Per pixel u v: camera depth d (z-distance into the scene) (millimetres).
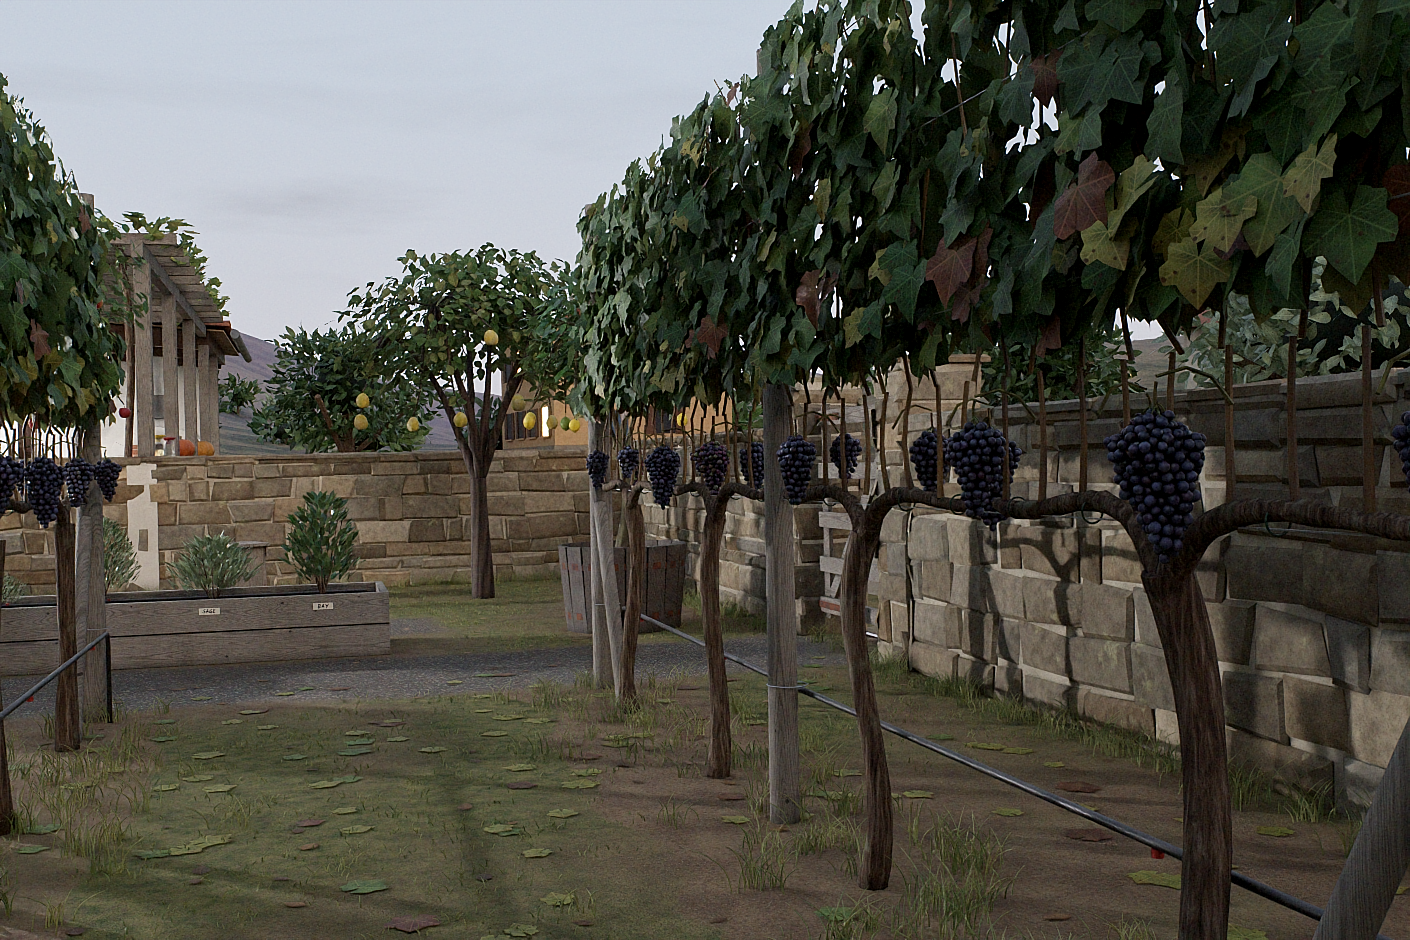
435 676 5814
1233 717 3669
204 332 15538
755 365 3033
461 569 10449
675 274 3911
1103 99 1770
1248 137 1573
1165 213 1665
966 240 2162
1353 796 3254
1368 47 1352
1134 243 1687
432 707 5061
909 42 2551
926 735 4359
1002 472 2468
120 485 9804
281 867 3056
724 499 3782
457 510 10434
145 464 9849
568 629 7324
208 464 9977
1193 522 1761
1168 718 3954
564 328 6900
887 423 5820
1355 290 1545
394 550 10313
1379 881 1442
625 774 3901
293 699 5305
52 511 3613
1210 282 1583
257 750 4347
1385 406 3152
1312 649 3383
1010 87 1986
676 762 4029
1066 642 4504
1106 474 4239
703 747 4248
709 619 3853
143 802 3631
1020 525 4789
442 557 10416
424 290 8494
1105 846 3083
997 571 4955
